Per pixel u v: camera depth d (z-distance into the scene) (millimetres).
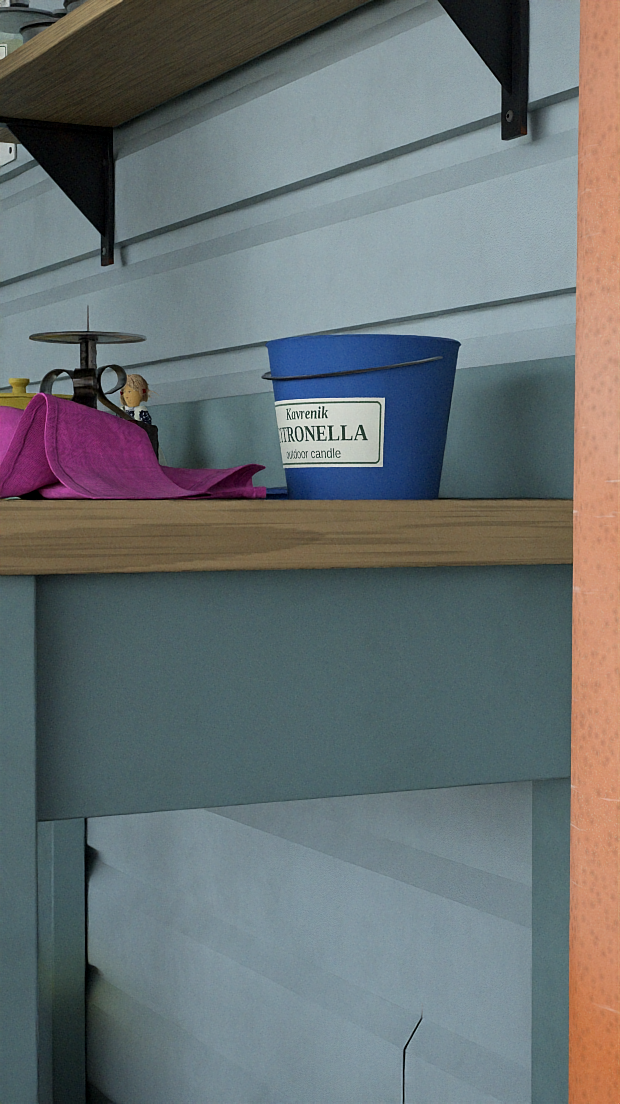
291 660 1023
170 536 928
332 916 1506
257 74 1645
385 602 1050
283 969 1606
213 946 1723
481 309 1324
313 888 1535
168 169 1785
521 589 1091
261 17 1473
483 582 1079
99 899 1983
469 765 1078
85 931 2021
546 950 1160
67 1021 2003
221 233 1718
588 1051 588
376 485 1086
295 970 1590
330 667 1035
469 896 1327
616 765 575
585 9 580
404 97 1383
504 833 1277
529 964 1253
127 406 1641
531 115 1264
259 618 1014
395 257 1399
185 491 991
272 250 1587
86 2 1492
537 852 1168
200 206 1718
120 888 1946
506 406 1228
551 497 1184
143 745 985
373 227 1429
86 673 969
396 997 1448
